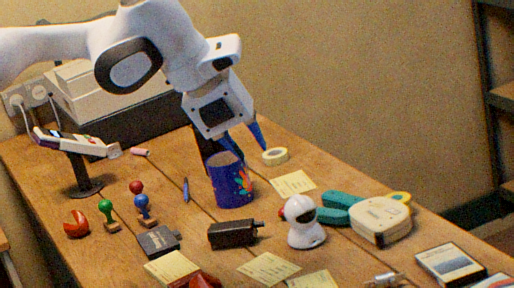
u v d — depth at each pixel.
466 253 1.540
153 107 2.429
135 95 2.413
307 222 1.718
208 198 2.052
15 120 2.824
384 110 3.122
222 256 1.811
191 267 1.788
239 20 2.879
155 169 2.283
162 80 2.416
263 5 2.880
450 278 1.493
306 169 2.028
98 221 2.124
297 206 1.709
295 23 2.928
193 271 1.771
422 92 3.132
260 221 1.807
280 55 2.956
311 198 1.725
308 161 2.060
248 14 2.879
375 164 3.192
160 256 1.889
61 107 2.594
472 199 3.346
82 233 2.069
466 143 3.250
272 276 1.690
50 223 2.196
